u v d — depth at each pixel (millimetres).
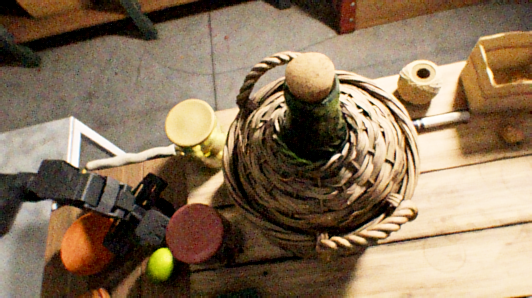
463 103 630
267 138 382
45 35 1887
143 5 1830
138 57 1965
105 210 547
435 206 572
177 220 506
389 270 548
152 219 557
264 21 1901
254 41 1860
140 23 1869
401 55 1669
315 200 363
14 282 863
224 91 1772
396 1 1621
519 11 1646
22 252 890
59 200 539
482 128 606
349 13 1649
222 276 590
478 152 592
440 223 560
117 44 2033
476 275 524
